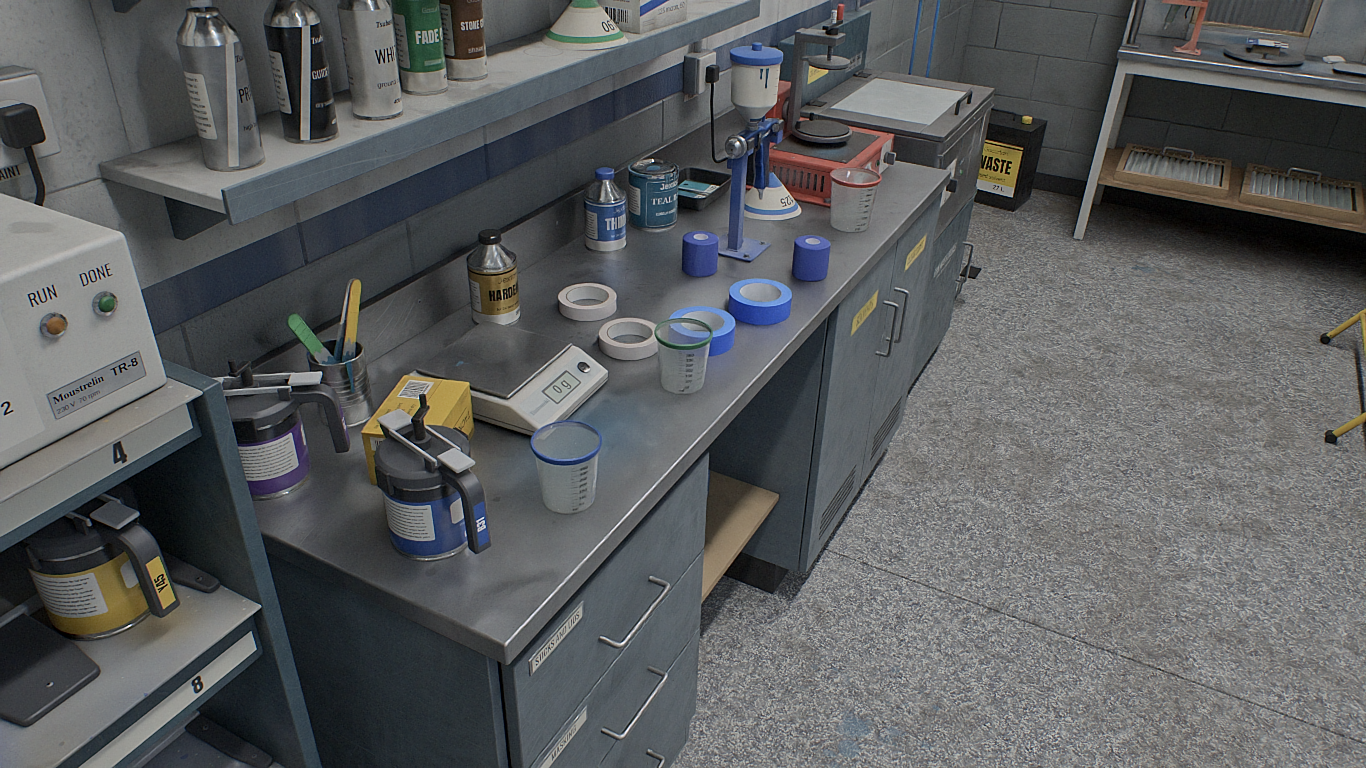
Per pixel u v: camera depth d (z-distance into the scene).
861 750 2.078
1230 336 3.740
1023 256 4.323
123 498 1.020
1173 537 2.710
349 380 1.433
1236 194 4.250
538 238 1.969
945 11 4.371
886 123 2.728
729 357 1.685
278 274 1.436
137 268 1.233
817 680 2.237
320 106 1.215
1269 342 3.709
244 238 1.365
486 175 1.809
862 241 2.134
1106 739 2.122
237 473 1.003
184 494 1.052
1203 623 2.430
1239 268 4.289
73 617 1.014
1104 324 3.791
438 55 1.416
